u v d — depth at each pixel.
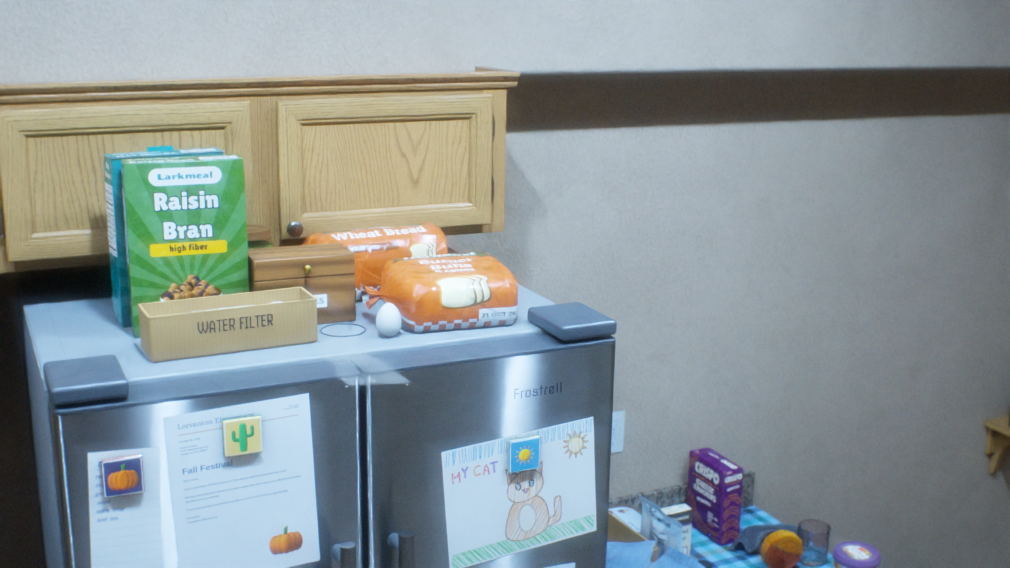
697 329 3.099
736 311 3.143
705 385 3.155
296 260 1.975
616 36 2.604
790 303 3.220
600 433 2.014
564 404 1.967
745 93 2.992
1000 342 3.637
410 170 2.301
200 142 2.110
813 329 3.279
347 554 1.781
